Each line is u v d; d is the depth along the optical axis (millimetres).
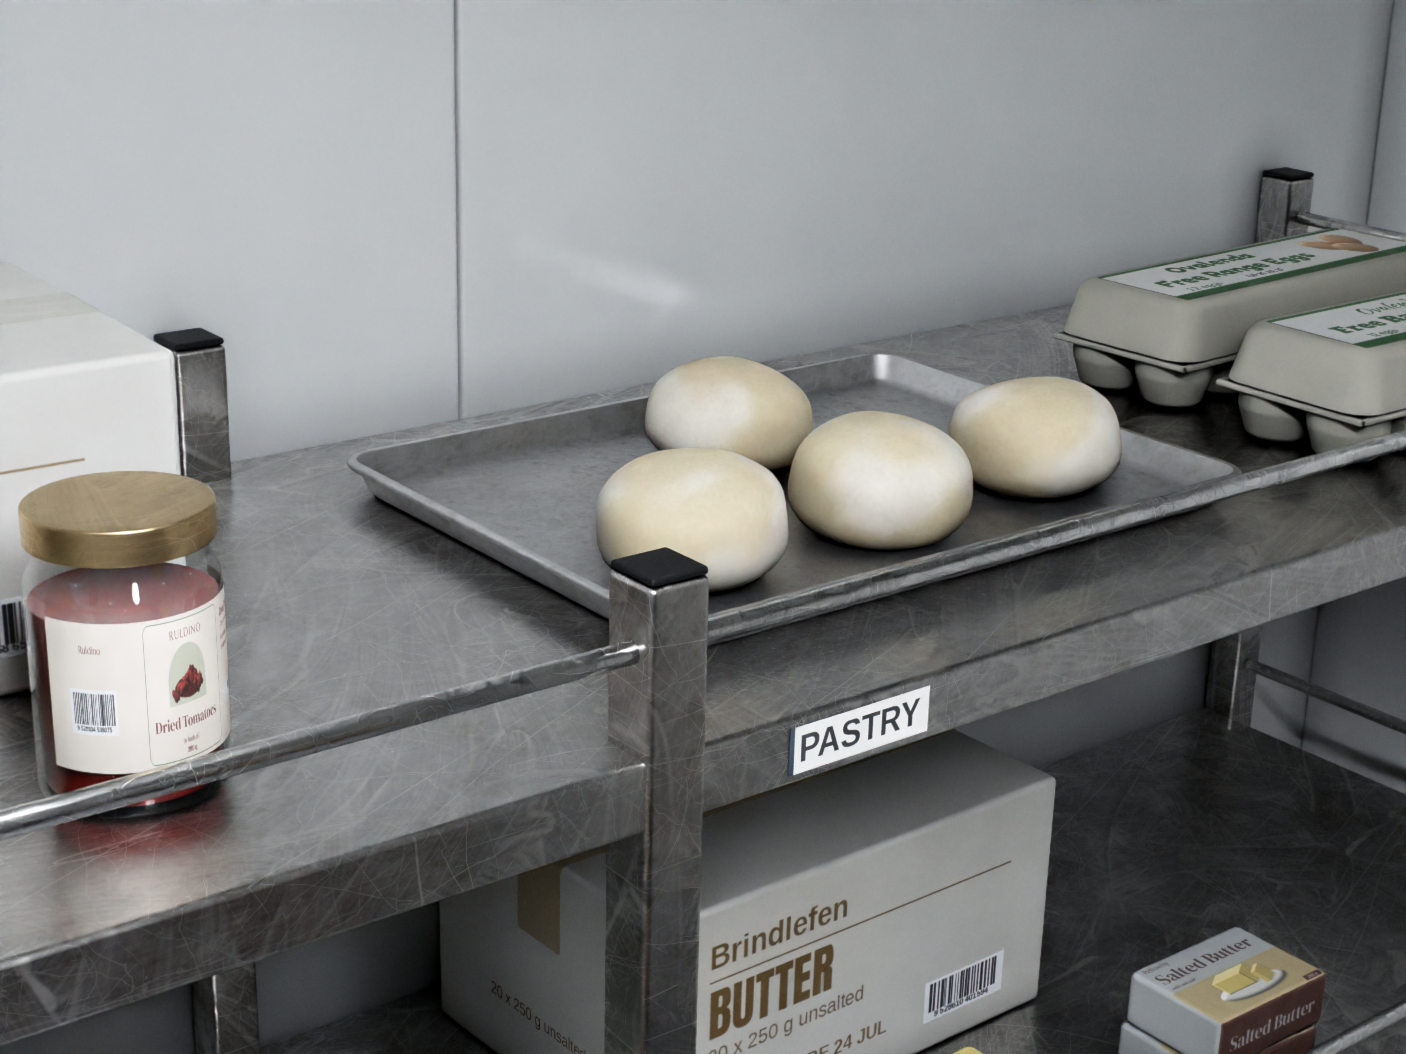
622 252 1386
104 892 785
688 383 1218
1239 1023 1303
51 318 983
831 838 1310
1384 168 1832
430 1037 1389
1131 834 1671
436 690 957
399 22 1244
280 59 1205
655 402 1230
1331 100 1784
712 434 1205
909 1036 1372
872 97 1478
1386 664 1924
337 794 862
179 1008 1338
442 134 1281
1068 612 1061
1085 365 1418
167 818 839
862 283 1520
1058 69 1580
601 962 1254
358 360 1289
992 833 1369
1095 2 1584
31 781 865
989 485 1198
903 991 1356
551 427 1274
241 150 1206
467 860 851
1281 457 1301
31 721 917
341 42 1225
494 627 1026
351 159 1249
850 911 1303
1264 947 1376
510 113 1306
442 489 1200
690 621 885
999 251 1594
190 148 1187
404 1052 1373
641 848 909
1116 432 1206
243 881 795
